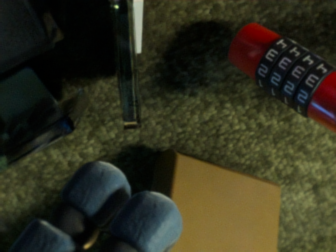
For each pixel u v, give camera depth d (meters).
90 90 0.273
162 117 0.283
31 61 0.265
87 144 0.284
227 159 0.297
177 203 0.259
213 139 0.292
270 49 0.242
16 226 0.296
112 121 0.281
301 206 0.315
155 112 0.282
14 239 0.299
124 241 0.163
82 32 0.263
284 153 0.300
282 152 0.300
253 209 0.274
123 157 0.289
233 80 0.281
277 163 0.302
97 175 0.176
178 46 0.271
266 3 0.269
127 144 0.286
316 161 0.305
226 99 0.284
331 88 0.227
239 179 0.278
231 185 0.275
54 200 0.293
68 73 0.269
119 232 0.164
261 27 0.253
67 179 0.289
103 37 0.265
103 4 0.259
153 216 0.164
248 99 0.286
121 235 0.163
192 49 0.273
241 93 0.284
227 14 0.269
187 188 0.265
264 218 0.274
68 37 0.263
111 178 0.175
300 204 0.314
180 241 0.251
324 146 0.302
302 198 0.313
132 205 0.167
